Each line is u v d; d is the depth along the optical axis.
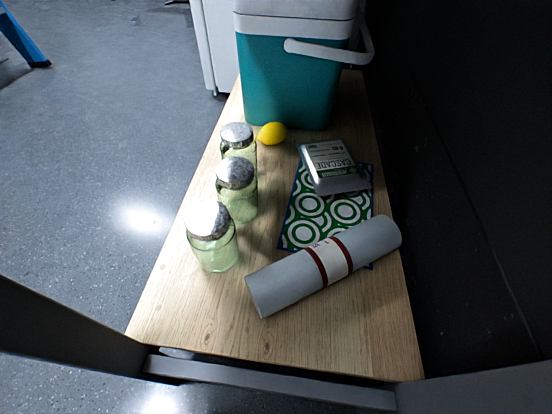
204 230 0.382
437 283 0.465
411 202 0.599
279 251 0.502
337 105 0.834
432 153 0.530
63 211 0.857
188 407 0.542
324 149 0.657
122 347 0.335
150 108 1.249
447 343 0.421
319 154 0.645
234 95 0.864
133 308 0.666
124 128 1.147
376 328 0.416
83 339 0.265
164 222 0.835
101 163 1.004
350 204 0.574
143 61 1.573
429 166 0.537
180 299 0.442
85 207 0.868
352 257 0.422
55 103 1.266
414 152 0.611
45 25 1.930
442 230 0.468
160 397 0.552
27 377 0.571
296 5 0.512
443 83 0.524
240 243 0.512
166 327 0.414
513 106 0.347
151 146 1.071
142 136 1.112
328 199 0.582
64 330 0.240
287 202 0.579
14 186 0.923
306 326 0.417
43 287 0.697
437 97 0.541
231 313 0.429
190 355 0.601
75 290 0.693
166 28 1.929
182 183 0.943
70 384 0.564
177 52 1.662
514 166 0.335
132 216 0.848
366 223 0.462
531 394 0.181
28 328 0.205
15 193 0.903
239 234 0.525
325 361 0.387
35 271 0.725
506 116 0.357
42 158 1.017
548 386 0.170
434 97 0.553
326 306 0.437
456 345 0.400
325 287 0.458
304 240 0.515
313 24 0.532
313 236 0.521
